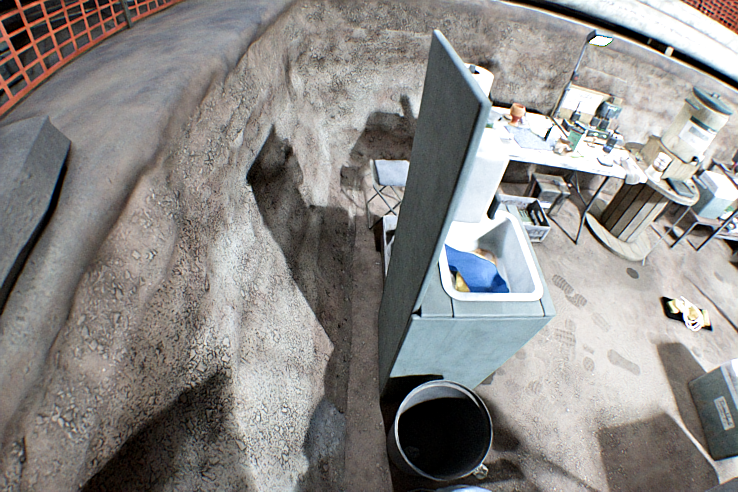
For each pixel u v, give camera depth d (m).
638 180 1.705
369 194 2.468
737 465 1.176
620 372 1.635
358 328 1.776
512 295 0.877
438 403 1.336
